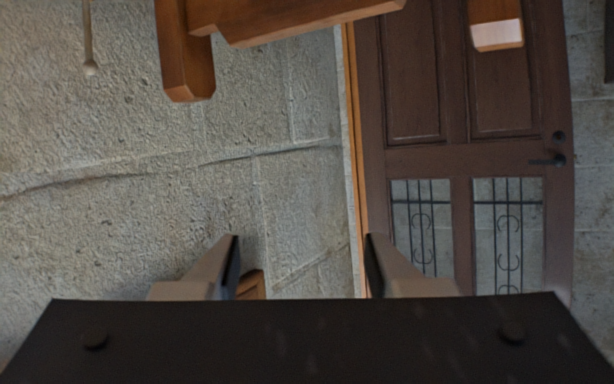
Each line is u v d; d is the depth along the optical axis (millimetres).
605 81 1542
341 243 1043
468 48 1681
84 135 454
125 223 499
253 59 731
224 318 91
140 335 87
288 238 821
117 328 89
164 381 77
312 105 920
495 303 93
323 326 89
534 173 1603
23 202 391
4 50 371
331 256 991
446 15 1695
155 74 542
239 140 693
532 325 86
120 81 495
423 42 1772
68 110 436
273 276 773
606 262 1674
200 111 615
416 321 89
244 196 701
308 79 906
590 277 1717
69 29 434
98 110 469
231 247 147
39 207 407
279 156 797
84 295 448
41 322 89
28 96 395
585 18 1576
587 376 73
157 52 546
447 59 1724
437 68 1765
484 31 250
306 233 885
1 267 368
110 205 482
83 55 451
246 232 704
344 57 2021
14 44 379
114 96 488
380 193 1989
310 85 914
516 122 1616
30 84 396
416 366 79
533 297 94
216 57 647
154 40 541
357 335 86
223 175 655
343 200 1057
